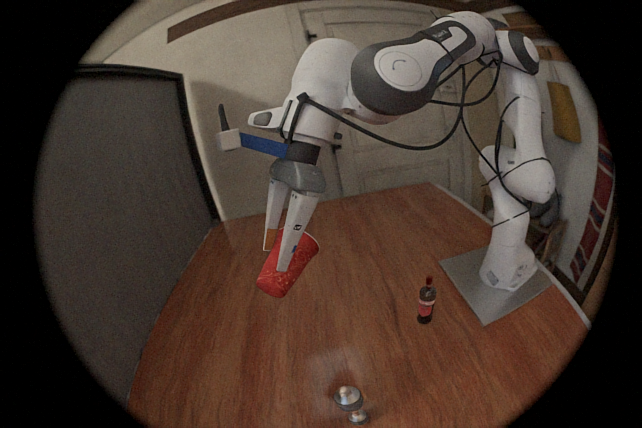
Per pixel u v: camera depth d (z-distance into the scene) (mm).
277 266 358
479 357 375
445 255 764
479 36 263
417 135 1504
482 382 305
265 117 338
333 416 334
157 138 898
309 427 309
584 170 708
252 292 776
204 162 1418
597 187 577
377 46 225
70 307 258
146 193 801
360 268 806
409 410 310
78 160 394
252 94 1291
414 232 943
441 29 226
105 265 482
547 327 334
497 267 536
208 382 426
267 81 1270
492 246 552
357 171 1558
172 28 957
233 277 873
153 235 804
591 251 638
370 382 408
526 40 220
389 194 1352
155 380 390
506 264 512
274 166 390
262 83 1271
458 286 604
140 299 615
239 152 1425
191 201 1187
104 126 515
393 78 221
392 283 705
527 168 376
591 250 638
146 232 765
